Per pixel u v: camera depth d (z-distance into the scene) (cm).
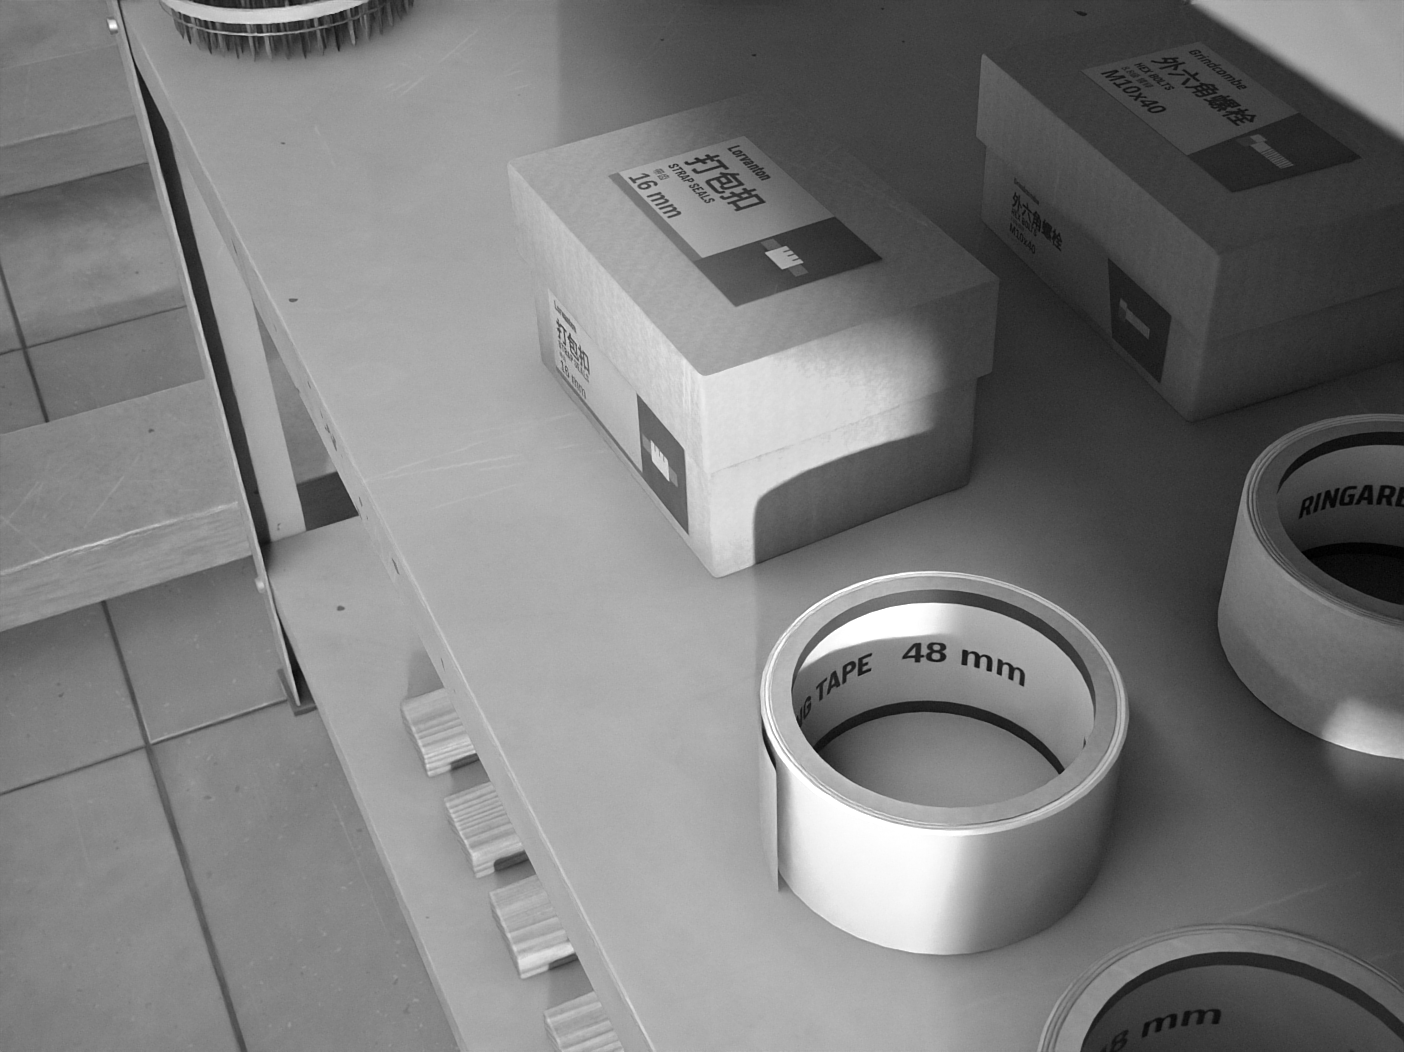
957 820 43.5
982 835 43.3
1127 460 60.8
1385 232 59.5
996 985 45.7
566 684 54.0
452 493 60.8
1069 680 48.5
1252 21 12.6
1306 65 12.3
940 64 81.9
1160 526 58.3
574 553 58.3
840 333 53.0
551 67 83.0
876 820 43.6
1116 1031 41.2
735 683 53.8
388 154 77.7
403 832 99.0
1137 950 40.6
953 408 57.6
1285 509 54.4
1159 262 60.4
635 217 58.0
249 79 83.2
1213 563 56.9
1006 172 69.0
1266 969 40.7
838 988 45.8
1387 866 48.0
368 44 85.4
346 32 86.4
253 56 84.1
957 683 51.7
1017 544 57.9
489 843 95.7
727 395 52.3
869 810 43.9
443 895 95.8
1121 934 46.7
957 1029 44.8
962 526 58.6
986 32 84.0
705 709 53.1
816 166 60.0
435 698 103.6
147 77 88.1
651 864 48.9
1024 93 65.5
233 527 126.4
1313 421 62.0
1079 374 64.4
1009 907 45.4
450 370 65.9
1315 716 51.0
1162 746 51.4
